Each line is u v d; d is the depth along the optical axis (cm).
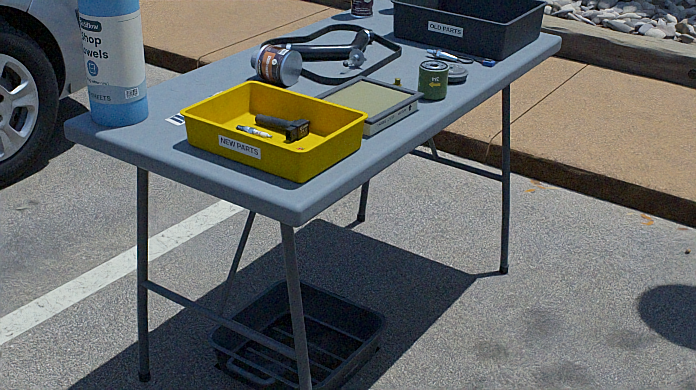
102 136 165.1
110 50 160.7
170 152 158.8
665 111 355.0
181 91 186.3
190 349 222.7
